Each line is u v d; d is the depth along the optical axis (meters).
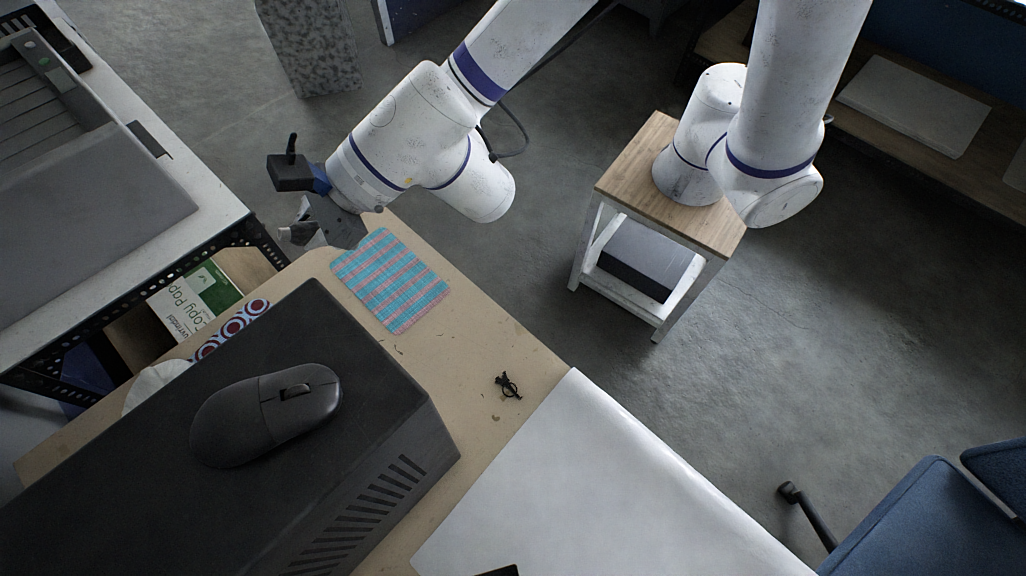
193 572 0.320
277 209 1.854
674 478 0.682
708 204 1.158
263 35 2.387
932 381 1.559
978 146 1.817
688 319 1.654
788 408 1.506
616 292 1.533
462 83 0.681
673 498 0.671
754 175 0.850
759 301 1.694
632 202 1.162
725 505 0.669
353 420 0.371
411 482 0.539
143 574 0.319
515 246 1.790
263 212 1.846
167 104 2.130
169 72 2.237
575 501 0.671
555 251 1.782
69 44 1.233
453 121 0.551
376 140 0.556
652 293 1.497
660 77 2.286
